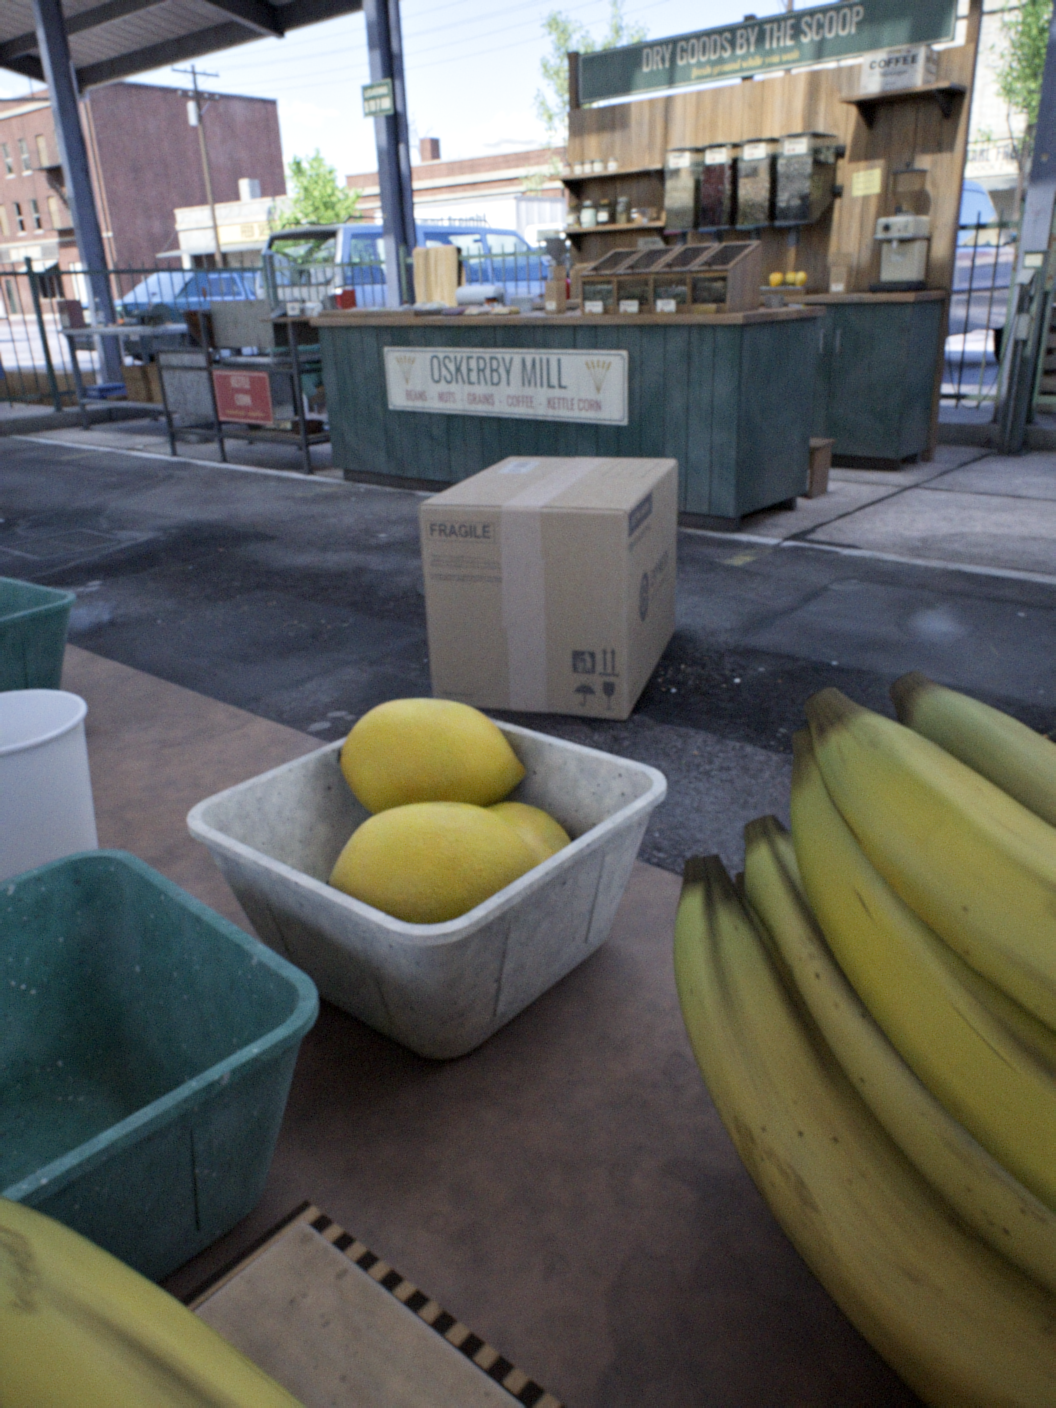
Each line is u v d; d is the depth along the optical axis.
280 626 3.323
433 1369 0.199
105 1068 0.373
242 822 0.418
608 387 4.398
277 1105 0.295
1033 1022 0.214
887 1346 0.237
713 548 4.070
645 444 4.382
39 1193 0.235
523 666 2.531
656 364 4.227
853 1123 0.256
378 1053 0.380
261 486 5.725
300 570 3.979
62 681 0.762
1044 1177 0.207
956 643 2.948
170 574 3.992
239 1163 0.293
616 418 4.421
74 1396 0.118
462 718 0.434
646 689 2.704
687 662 2.882
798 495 4.980
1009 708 2.505
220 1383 0.124
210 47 13.881
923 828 0.232
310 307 5.823
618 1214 0.311
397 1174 0.328
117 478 6.150
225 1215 0.299
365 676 2.868
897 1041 0.237
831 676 2.744
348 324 5.284
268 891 0.379
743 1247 0.299
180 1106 0.258
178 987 0.348
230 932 0.325
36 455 7.183
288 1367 0.200
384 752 0.422
